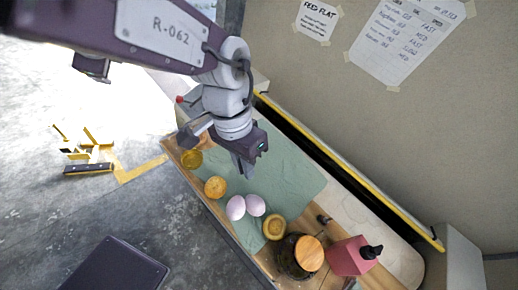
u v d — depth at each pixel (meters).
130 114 1.711
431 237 0.560
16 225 0.949
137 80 2.041
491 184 0.561
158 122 1.748
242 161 0.344
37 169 1.167
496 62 0.443
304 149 0.874
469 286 0.494
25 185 1.086
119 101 1.772
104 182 1.258
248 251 0.487
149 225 1.176
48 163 1.215
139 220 1.177
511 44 0.411
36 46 1.926
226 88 0.221
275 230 0.503
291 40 0.837
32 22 0.066
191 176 0.582
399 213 0.593
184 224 1.247
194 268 1.097
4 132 1.245
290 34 0.825
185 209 1.314
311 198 0.652
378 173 0.843
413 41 0.544
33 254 0.898
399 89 0.632
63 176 1.195
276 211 0.586
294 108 1.018
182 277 1.049
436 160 0.649
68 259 0.936
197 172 0.597
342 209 0.627
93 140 1.340
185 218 1.274
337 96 0.812
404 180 0.769
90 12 0.082
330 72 0.783
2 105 1.370
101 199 1.183
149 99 1.906
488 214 0.601
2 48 1.758
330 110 0.870
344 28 0.664
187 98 0.759
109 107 1.689
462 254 0.564
